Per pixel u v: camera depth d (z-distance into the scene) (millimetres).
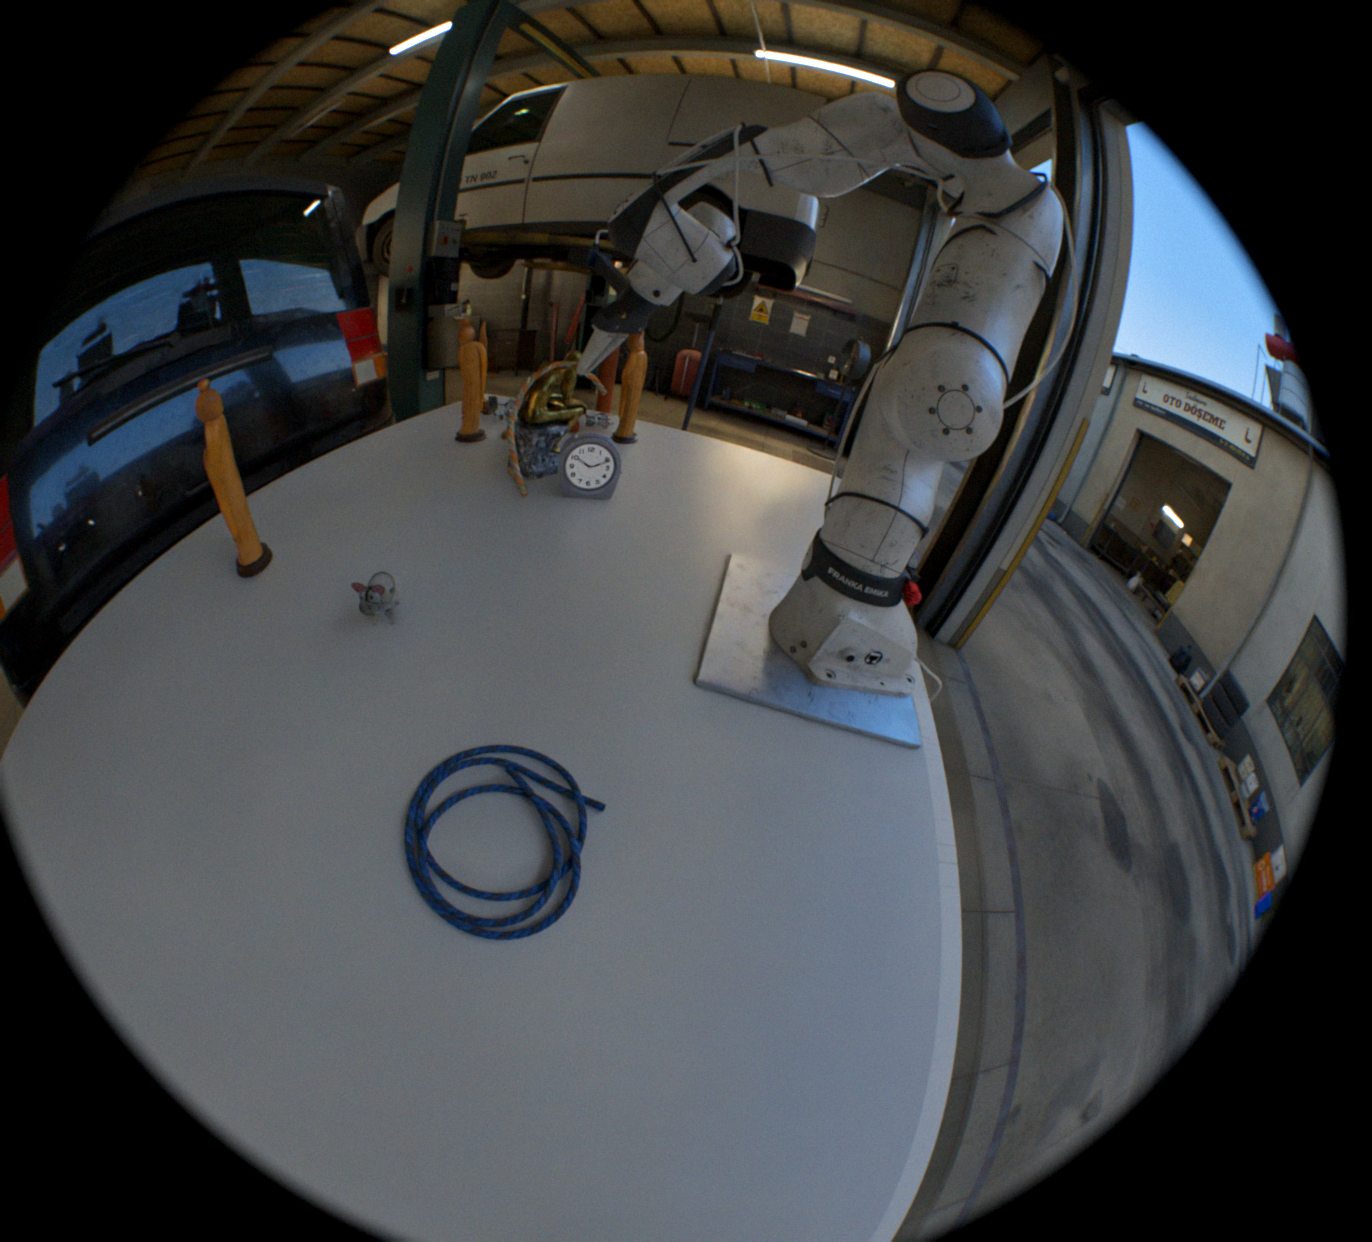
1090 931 692
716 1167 96
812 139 226
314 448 915
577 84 1288
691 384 5100
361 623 422
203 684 288
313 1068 87
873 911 273
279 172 1806
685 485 882
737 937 254
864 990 216
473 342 769
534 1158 90
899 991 212
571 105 1411
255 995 109
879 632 442
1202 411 2092
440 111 979
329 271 4153
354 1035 128
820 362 4793
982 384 220
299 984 139
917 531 376
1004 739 1502
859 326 4319
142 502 413
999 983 652
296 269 3509
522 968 212
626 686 434
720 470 1004
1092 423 5665
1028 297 197
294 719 307
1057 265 891
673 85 1239
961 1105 330
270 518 546
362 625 420
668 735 395
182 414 463
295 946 161
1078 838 1060
